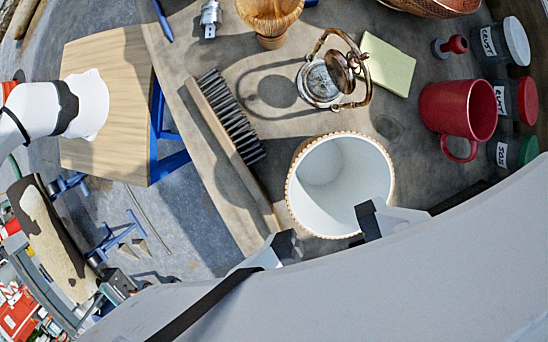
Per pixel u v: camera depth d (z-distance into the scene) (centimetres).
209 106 21.7
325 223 19.7
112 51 29.3
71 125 26.0
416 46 20.6
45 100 17.0
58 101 20.0
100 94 30.6
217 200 28.9
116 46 29.0
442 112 19.0
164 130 101.5
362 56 11.1
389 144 25.9
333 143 25.7
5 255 185.0
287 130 25.4
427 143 25.7
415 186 28.2
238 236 31.1
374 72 21.5
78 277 69.7
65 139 35.7
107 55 29.5
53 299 82.8
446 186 28.3
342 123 25.1
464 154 26.1
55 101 19.4
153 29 19.8
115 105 33.9
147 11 18.5
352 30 20.5
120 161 38.5
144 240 135.5
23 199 48.1
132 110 34.6
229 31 20.7
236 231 30.7
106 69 30.7
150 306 6.3
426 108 22.0
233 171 27.3
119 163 38.7
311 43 21.4
